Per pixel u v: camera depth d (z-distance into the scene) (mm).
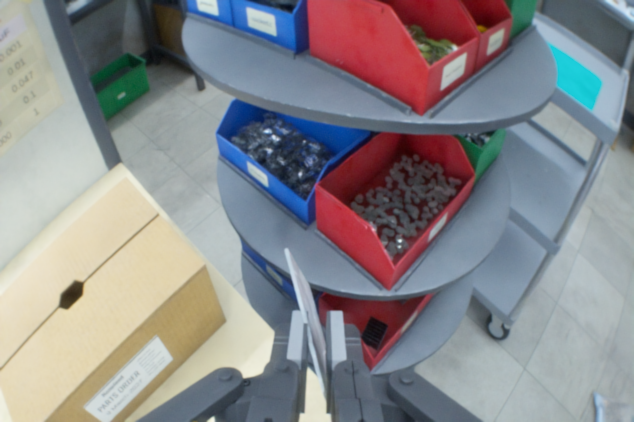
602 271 1380
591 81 680
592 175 657
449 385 1234
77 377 352
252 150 680
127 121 2124
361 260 558
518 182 986
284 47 402
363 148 572
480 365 1254
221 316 482
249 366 466
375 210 599
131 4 2071
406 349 780
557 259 1433
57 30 442
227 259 1554
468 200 609
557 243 843
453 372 1254
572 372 1187
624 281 1340
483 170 634
